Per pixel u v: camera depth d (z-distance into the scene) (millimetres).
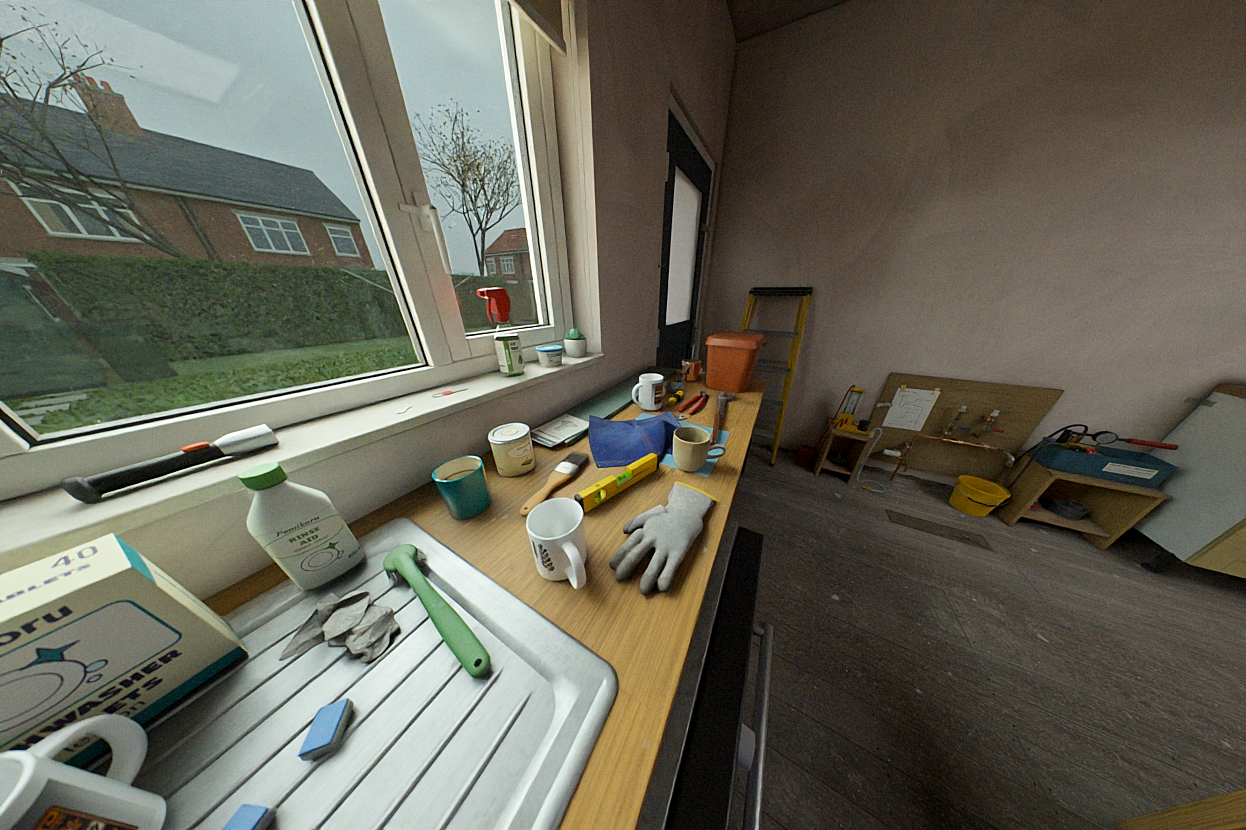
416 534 473
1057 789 779
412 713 278
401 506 540
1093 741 862
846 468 2026
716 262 2109
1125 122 1168
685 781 294
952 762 823
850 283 1787
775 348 2145
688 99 1259
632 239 1111
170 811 225
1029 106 1257
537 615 355
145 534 330
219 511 373
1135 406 1439
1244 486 1167
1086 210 1290
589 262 965
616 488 566
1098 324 1396
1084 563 1430
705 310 2285
